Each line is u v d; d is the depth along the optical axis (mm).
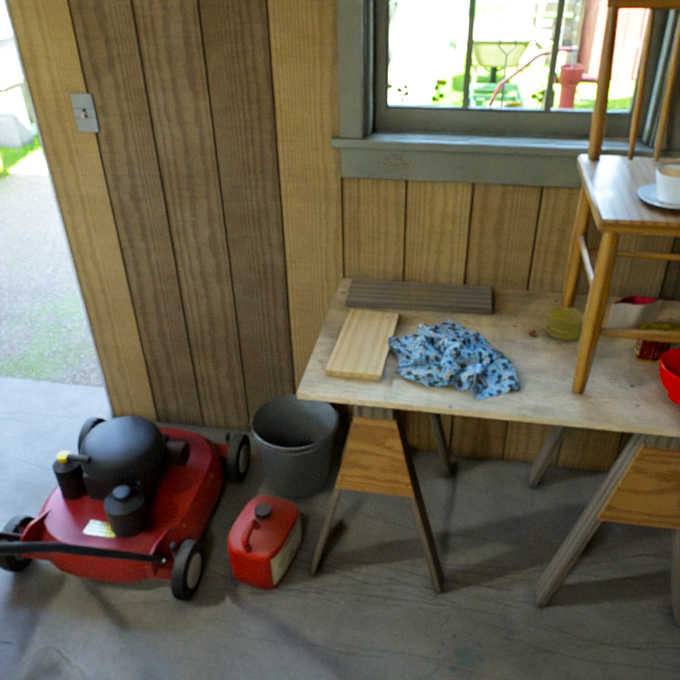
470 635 1860
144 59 1894
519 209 1925
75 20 1870
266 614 1931
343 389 1634
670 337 1476
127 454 1999
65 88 1985
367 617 1915
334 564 2072
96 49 1904
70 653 1840
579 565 2046
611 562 2052
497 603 1943
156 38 1856
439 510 2246
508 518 2209
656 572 2017
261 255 2168
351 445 1703
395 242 2053
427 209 1977
